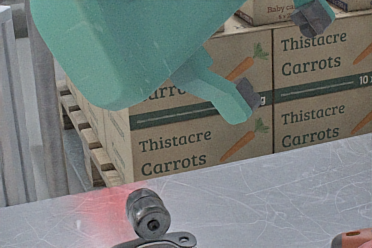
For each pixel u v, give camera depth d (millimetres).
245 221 539
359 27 2020
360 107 2110
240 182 590
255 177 595
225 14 404
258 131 2052
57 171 1830
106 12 365
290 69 2010
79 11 359
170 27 385
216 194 576
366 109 2118
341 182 576
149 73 373
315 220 532
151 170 2010
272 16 1968
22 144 1029
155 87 375
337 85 2065
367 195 555
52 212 571
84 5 358
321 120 2091
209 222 542
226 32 1939
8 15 968
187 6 392
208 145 2027
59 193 1852
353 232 471
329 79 2052
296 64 2009
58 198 589
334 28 2001
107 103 383
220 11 402
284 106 2045
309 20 453
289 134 2080
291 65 2007
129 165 2025
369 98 2108
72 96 2727
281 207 551
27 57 3742
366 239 461
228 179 595
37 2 387
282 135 2075
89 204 578
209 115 1996
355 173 586
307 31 459
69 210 572
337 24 2000
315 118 2084
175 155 2013
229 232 528
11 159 1013
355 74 2068
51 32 384
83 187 2461
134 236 534
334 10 2044
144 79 371
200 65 399
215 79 402
